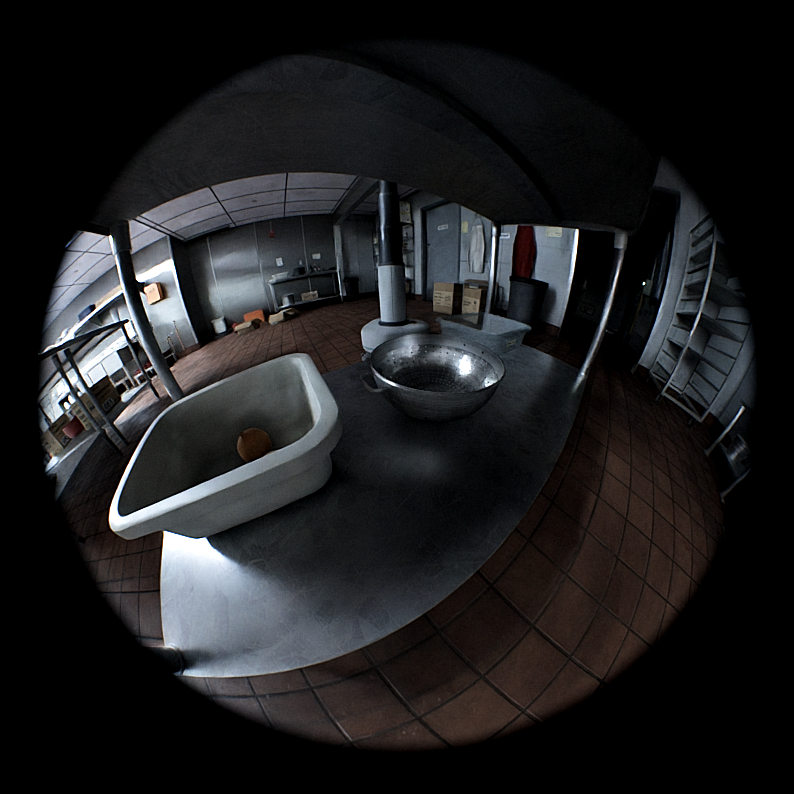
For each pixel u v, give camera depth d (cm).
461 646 13.5
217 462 26.6
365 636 8.8
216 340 280.3
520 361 62.0
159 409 77.8
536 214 41.9
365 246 421.1
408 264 366.0
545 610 14.9
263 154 12.0
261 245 277.4
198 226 135.1
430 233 286.0
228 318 315.5
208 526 12.7
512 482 24.6
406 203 258.8
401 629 18.2
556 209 31.5
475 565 15.5
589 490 36.3
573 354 134.4
